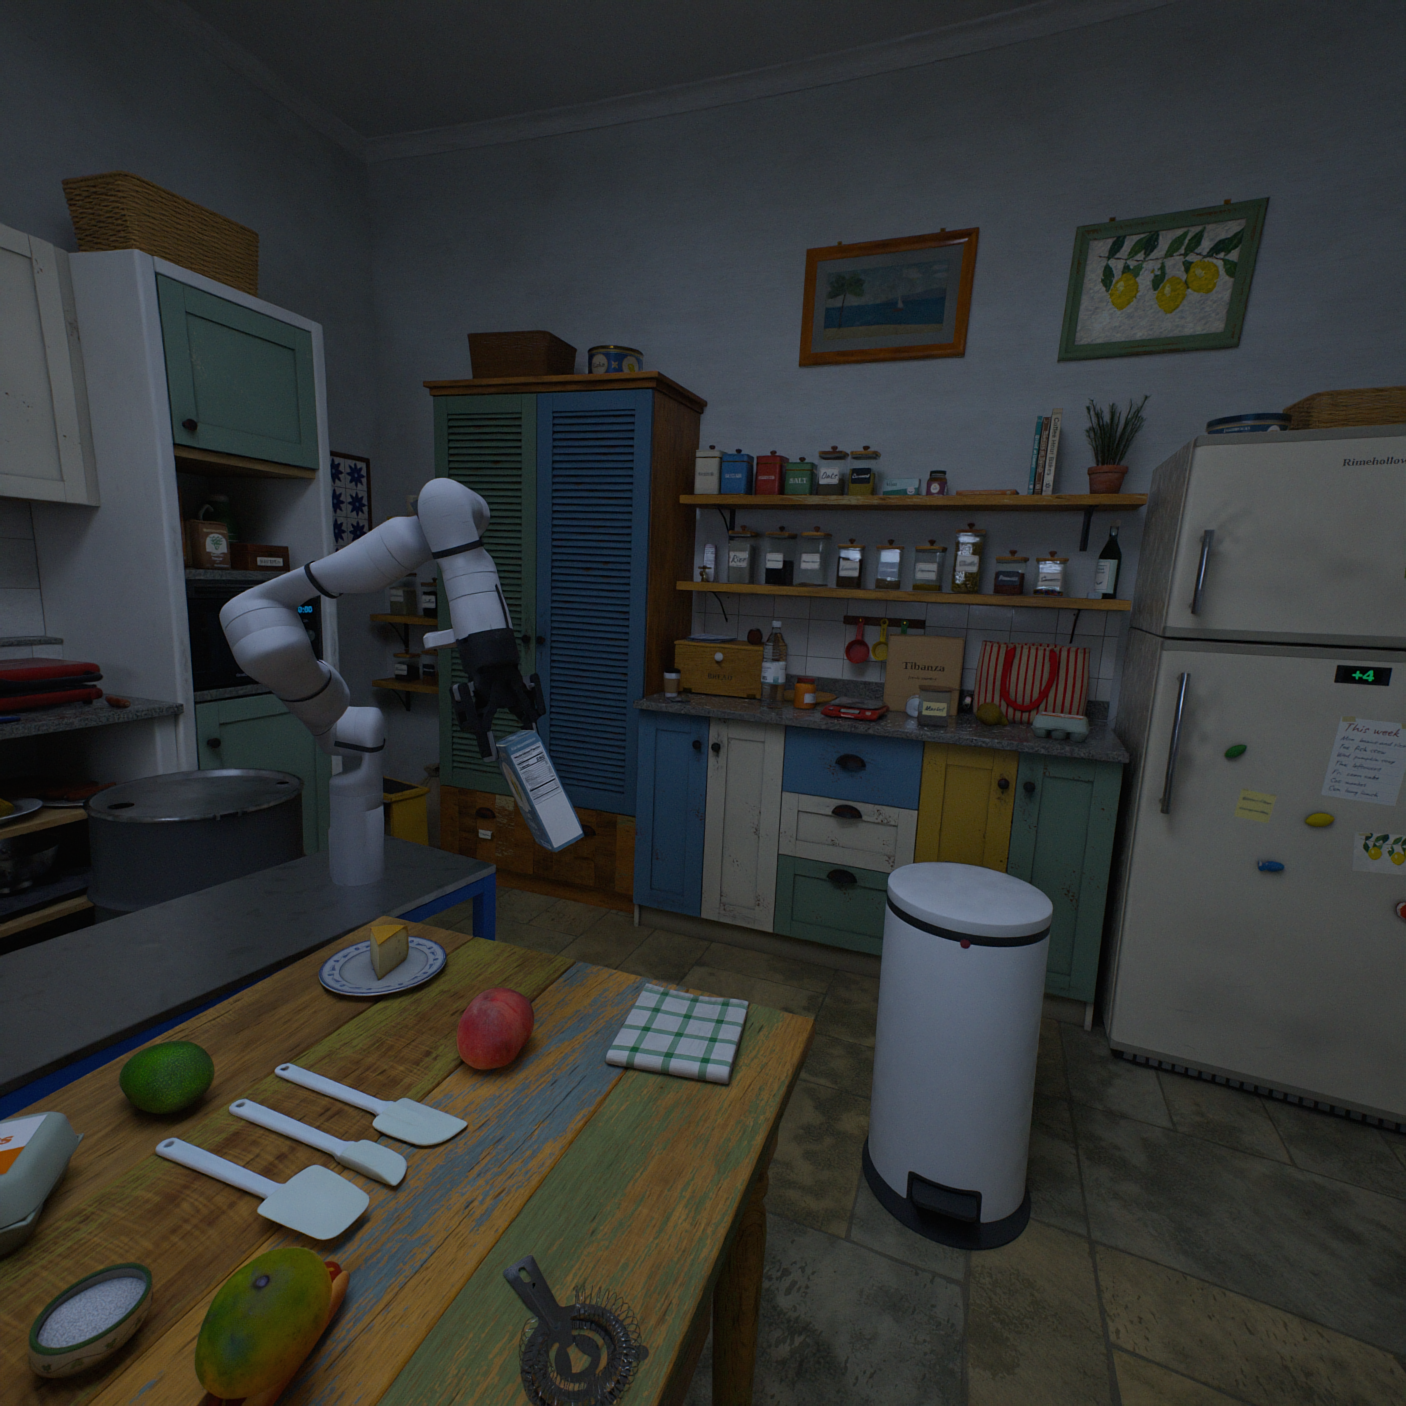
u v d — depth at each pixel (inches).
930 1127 67.86
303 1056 38.25
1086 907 96.32
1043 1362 58.13
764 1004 100.75
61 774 102.12
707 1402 53.95
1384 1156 81.88
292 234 130.77
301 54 119.56
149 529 94.05
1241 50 98.58
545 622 121.76
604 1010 42.88
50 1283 27.13
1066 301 106.83
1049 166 106.33
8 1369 24.67
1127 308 104.94
